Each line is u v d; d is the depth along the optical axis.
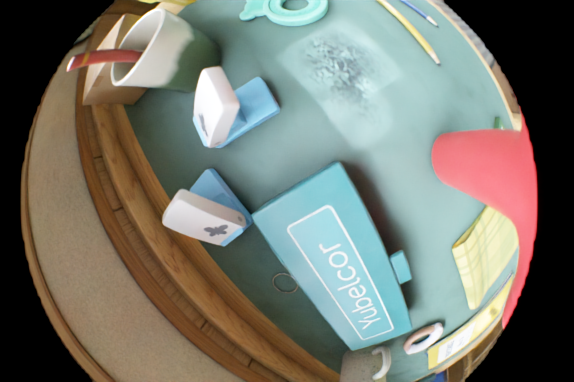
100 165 0.199
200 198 0.156
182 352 0.165
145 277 0.189
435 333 0.161
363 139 0.153
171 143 0.207
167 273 0.218
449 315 0.166
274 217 0.158
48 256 0.068
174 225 0.154
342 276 0.157
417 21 0.085
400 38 0.106
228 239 0.188
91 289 0.116
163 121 0.202
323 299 0.169
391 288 0.147
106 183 0.200
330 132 0.159
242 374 0.195
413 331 0.190
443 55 0.093
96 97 0.128
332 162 0.157
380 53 0.121
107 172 0.208
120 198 0.210
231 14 0.140
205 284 0.249
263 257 0.214
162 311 0.181
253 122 0.164
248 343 0.234
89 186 0.168
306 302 0.218
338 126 0.156
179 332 0.184
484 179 0.059
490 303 0.121
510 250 0.098
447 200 0.141
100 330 0.094
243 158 0.188
